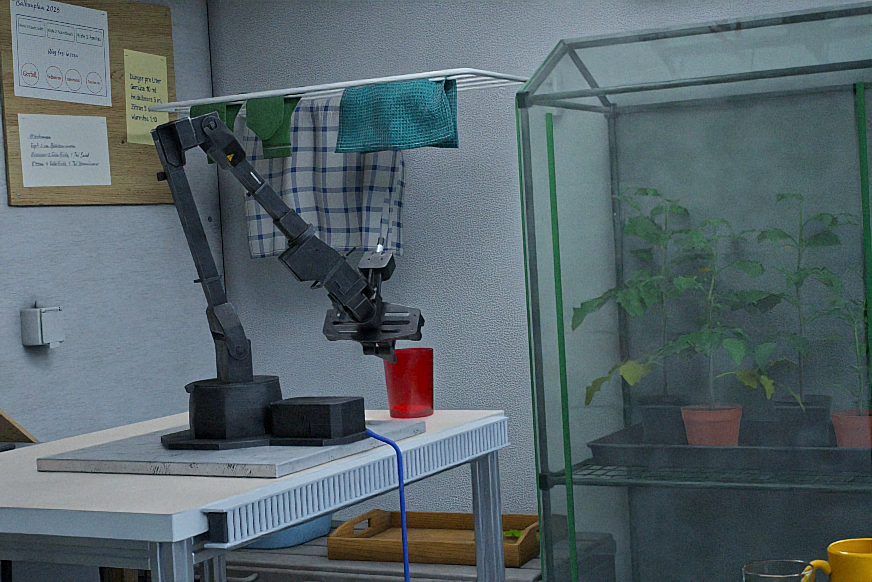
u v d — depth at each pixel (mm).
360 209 3235
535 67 3212
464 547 2890
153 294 3392
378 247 2229
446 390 3363
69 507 1677
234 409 1991
